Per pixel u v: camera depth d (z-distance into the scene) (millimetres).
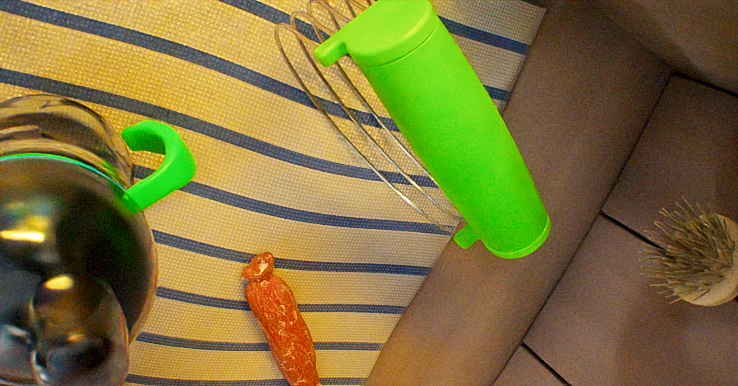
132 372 282
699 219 264
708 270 258
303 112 265
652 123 374
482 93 190
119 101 227
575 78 332
